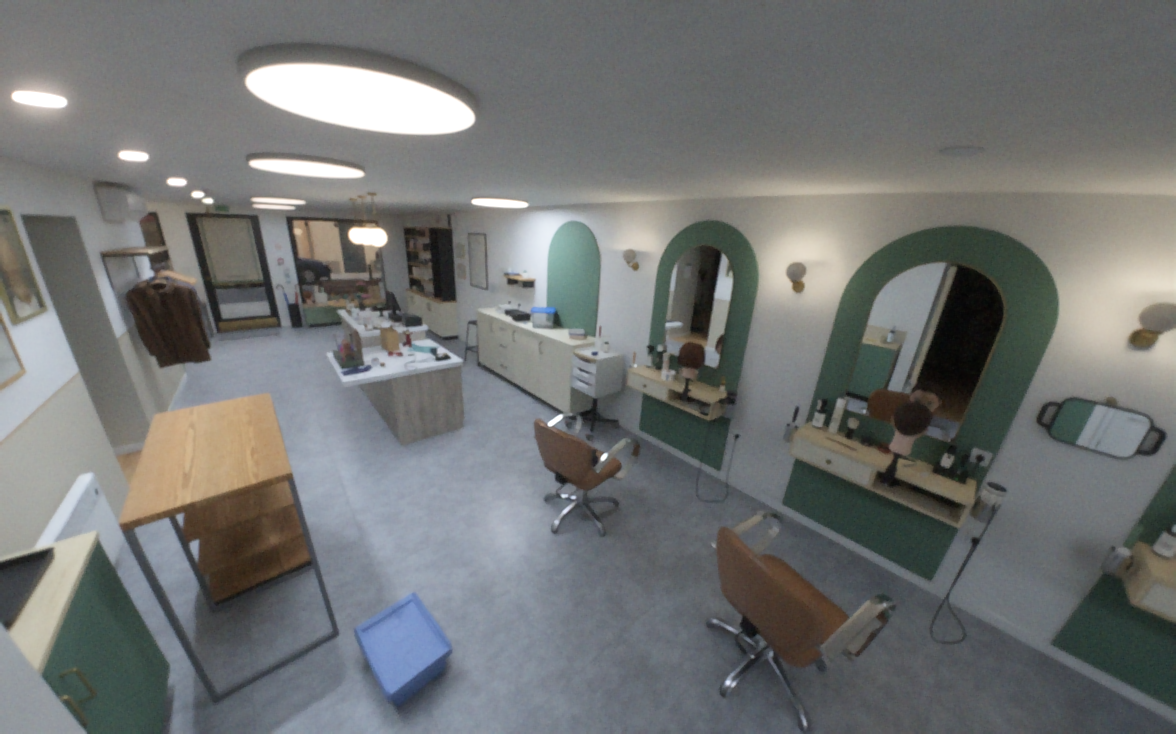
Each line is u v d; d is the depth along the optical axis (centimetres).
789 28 60.9
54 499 169.4
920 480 193.8
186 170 242.2
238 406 197.0
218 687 153.9
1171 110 68.7
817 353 247.5
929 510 193.0
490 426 394.2
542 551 240.1
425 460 328.7
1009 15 50.3
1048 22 50.2
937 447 206.2
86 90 94.8
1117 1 43.3
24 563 109.1
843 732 152.4
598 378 357.9
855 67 71.7
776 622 137.8
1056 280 161.3
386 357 360.8
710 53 71.6
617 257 367.3
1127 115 74.7
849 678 173.5
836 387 240.9
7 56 71.5
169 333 332.3
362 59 76.6
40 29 62.3
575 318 432.6
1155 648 153.1
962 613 207.9
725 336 294.3
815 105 92.8
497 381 517.0
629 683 168.8
